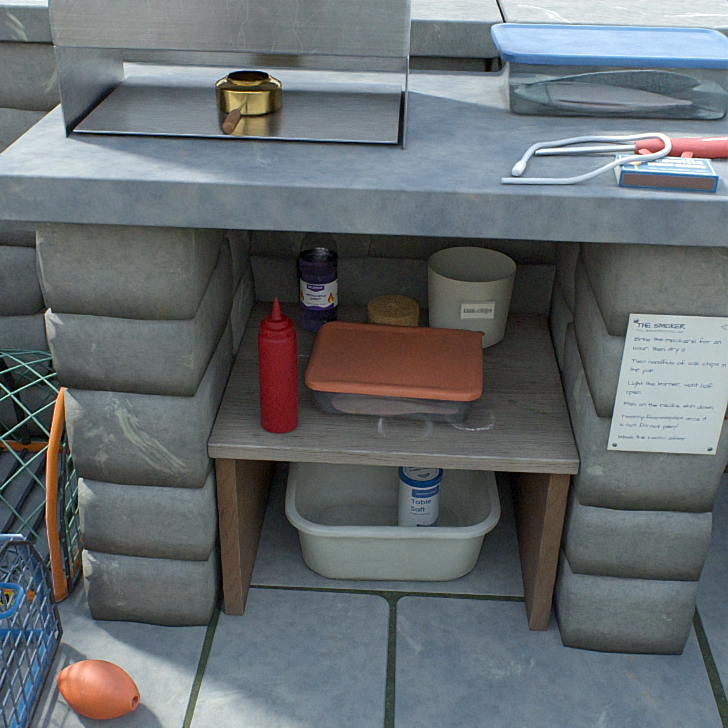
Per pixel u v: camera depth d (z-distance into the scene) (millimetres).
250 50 1228
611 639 1572
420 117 1415
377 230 1190
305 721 1458
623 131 1377
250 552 1692
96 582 1568
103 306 1325
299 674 1535
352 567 1684
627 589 1531
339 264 1861
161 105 1407
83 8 1213
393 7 1195
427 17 1630
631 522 1457
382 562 1676
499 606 1672
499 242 1825
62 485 1587
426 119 1407
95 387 1396
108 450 1439
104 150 1258
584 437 1416
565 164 1249
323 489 1897
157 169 1200
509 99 1508
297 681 1523
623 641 1573
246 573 1656
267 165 1222
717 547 1816
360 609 1659
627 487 1427
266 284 1890
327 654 1572
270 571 1735
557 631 1625
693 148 1267
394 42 1215
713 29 1615
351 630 1617
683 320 1284
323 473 1886
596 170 1181
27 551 1401
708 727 1464
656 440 1376
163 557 1533
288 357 1416
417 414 1530
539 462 1437
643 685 1531
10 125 1759
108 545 1530
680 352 1307
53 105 1739
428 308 1844
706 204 1156
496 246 1830
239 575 1596
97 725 1444
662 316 1283
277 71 1625
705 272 1258
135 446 1433
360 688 1514
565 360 1624
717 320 1282
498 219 1176
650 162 1197
